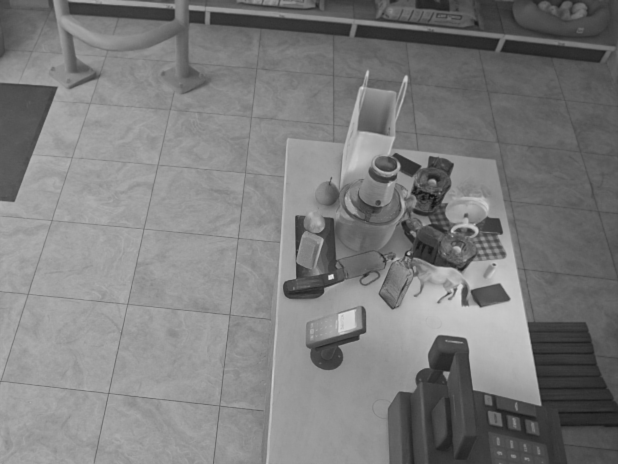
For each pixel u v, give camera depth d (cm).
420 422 149.0
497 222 203.4
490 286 190.1
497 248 199.1
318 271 193.0
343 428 166.9
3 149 353.8
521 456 146.6
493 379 174.9
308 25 411.1
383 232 187.8
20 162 348.4
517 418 150.4
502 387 173.7
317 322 168.8
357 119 189.0
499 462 144.3
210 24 418.8
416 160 219.3
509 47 405.5
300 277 191.7
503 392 172.9
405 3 391.4
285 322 183.7
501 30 397.7
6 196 335.1
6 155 351.3
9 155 351.3
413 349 179.6
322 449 163.8
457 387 132.7
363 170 197.6
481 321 184.8
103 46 344.6
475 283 192.0
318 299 188.0
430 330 182.9
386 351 179.1
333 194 202.3
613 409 270.8
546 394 274.2
